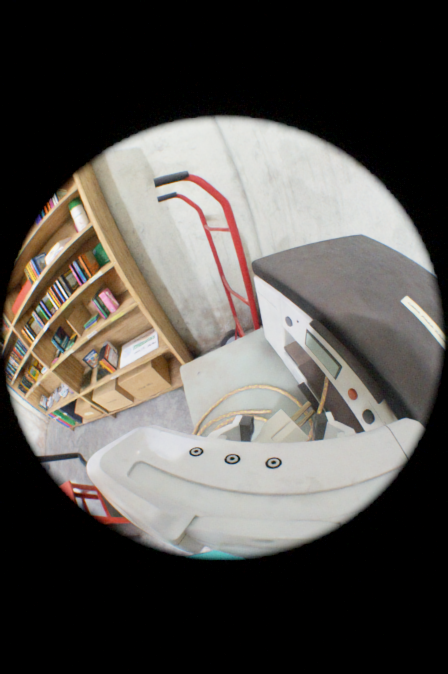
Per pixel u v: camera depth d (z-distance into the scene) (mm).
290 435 96
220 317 1267
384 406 77
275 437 101
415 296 91
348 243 211
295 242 648
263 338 359
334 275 156
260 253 1034
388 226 186
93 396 982
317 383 206
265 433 107
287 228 636
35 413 1081
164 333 861
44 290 582
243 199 758
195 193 666
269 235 814
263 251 989
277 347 296
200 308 1162
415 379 54
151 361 1008
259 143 322
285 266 194
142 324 1065
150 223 703
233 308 1010
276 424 106
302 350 252
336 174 215
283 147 267
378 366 80
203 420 273
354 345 102
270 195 571
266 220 746
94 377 938
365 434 57
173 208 691
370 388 84
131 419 1135
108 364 860
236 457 71
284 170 375
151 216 678
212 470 63
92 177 311
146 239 754
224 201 342
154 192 587
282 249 781
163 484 53
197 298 1106
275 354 323
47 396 969
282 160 334
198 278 1019
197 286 1052
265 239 880
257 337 366
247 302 631
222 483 53
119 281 830
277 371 297
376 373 82
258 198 667
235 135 351
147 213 657
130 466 60
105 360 836
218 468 64
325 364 155
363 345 94
